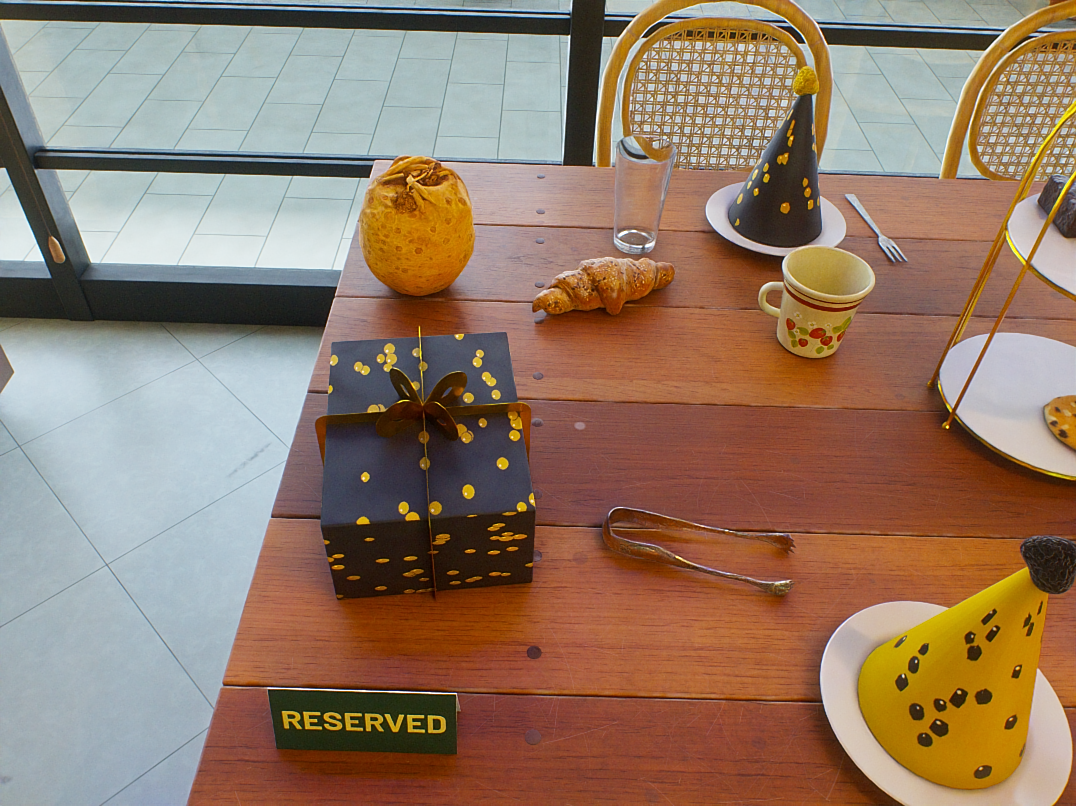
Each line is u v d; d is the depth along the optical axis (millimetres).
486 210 1068
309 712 563
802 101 937
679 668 630
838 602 674
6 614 1496
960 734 541
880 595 679
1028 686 526
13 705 1378
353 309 921
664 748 587
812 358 882
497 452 655
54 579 1550
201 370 1958
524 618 656
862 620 642
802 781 573
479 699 609
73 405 1867
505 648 638
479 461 648
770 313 883
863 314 937
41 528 1630
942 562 703
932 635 551
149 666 1434
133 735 1349
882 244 1032
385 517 608
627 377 854
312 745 577
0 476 1719
